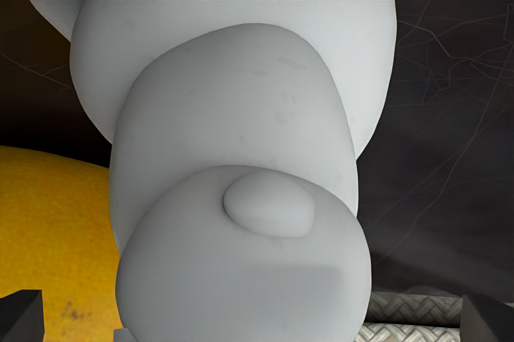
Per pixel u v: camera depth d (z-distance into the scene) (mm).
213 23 164
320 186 152
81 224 233
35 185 235
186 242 141
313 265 141
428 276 322
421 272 320
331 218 146
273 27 165
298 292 139
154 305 142
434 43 225
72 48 177
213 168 150
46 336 228
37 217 230
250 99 154
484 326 124
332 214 146
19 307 128
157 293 142
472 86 238
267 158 152
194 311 140
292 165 153
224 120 153
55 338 228
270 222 139
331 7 169
